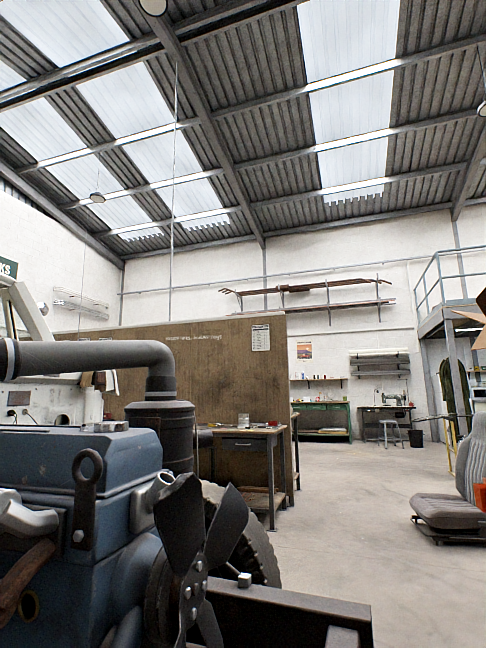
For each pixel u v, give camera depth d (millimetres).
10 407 1298
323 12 4824
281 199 8227
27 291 1944
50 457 574
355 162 7210
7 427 745
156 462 658
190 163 7440
